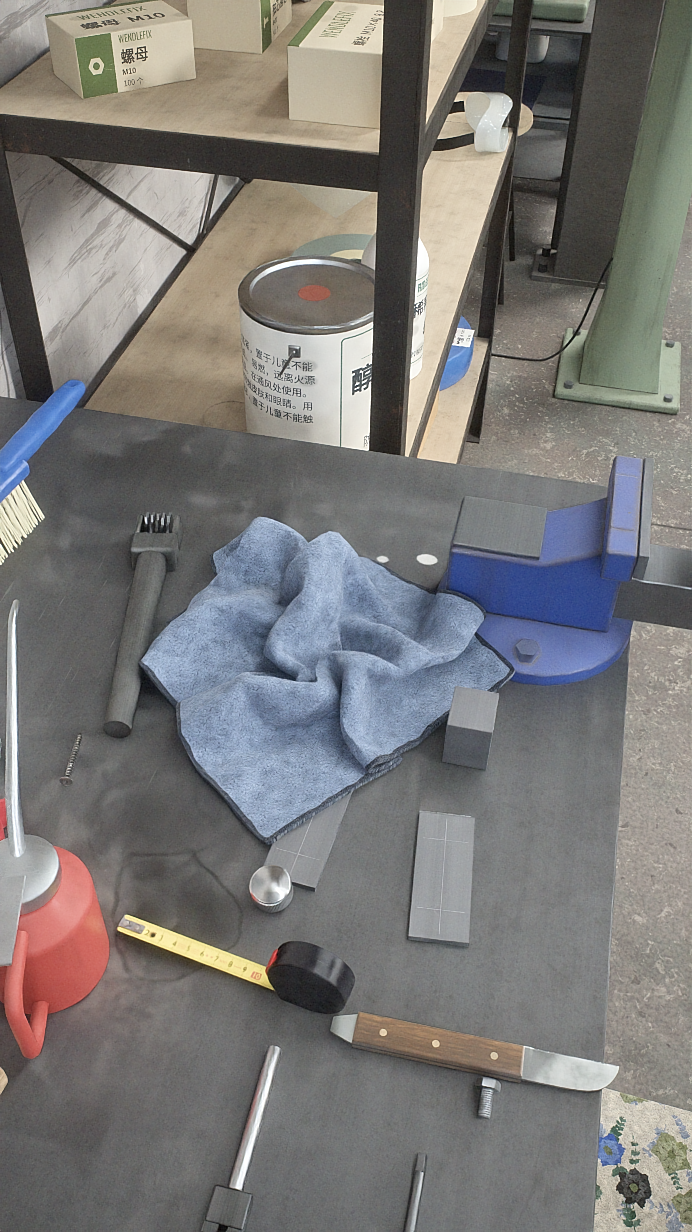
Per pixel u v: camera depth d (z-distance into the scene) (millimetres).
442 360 1471
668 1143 1413
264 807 790
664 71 2199
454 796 807
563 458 2489
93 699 870
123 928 717
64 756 829
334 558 890
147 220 1514
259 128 999
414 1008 689
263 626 891
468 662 890
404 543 1012
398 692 869
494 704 813
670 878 1702
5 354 1203
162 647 866
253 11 1117
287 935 724
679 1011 1546
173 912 735
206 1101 646
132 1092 649
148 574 937
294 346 1161
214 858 766
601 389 2657
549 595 882
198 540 1011
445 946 720
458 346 2222
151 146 1003
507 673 877
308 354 1169
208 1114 641
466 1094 651
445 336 1513
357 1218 602
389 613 917
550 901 745
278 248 1696
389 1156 625
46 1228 596
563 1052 670
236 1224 590
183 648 872
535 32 3360
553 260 3152
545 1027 682
